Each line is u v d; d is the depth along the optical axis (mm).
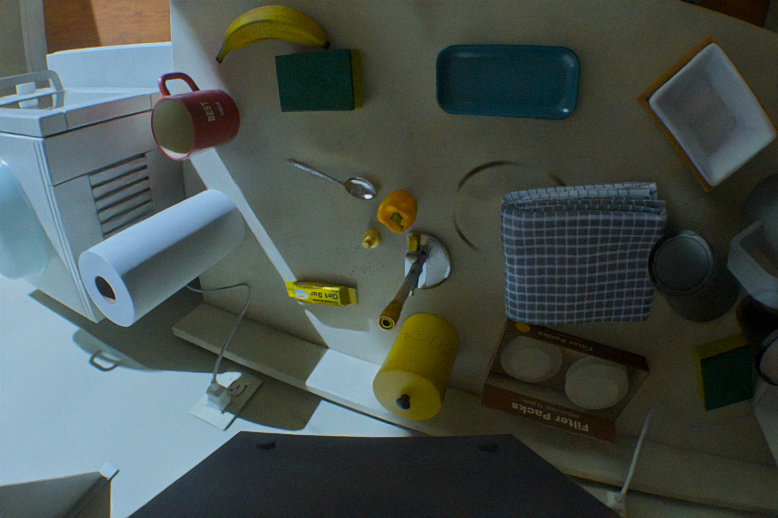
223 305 722
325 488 79
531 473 86
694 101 305
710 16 279
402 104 436
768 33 261
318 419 578
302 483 81
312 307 638
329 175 513
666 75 296
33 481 329
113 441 487
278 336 680
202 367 640
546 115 375
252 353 637
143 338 680
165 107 465
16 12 1515
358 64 419
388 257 541
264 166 542
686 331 432
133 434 505
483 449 105
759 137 279
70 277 524
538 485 78
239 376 628
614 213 341
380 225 522
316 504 71
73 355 613
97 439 484
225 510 64
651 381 482
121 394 562
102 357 622
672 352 452
